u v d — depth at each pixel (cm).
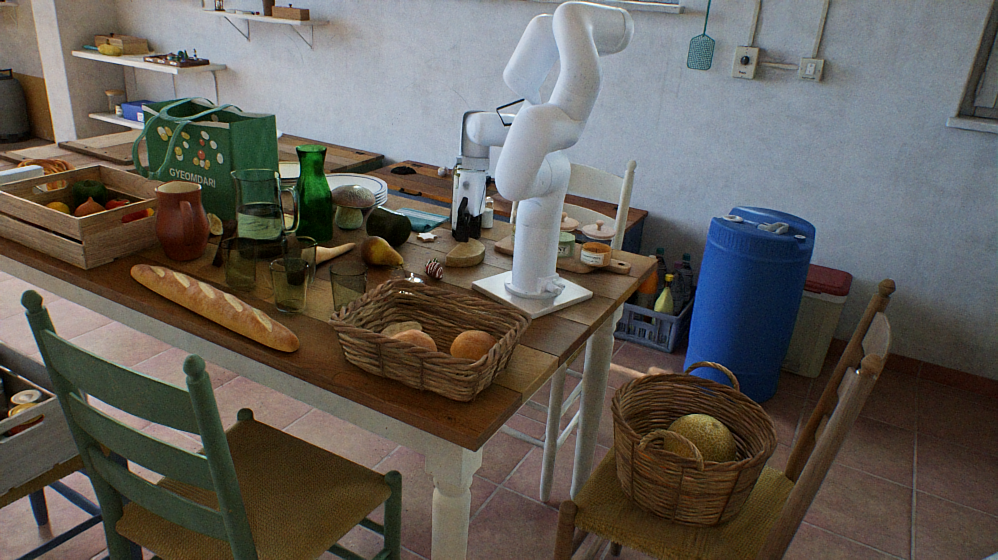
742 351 251.3
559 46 132.6
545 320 147.7
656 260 182.7
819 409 145.8
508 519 200.3
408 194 327.0
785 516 118.7
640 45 302.1
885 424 255.0
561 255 174.4
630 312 297.2
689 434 143.9
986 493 222.7
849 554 195.3
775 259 237.1
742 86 286.7
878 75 261.9
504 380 125.3
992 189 255.0
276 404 245.1
